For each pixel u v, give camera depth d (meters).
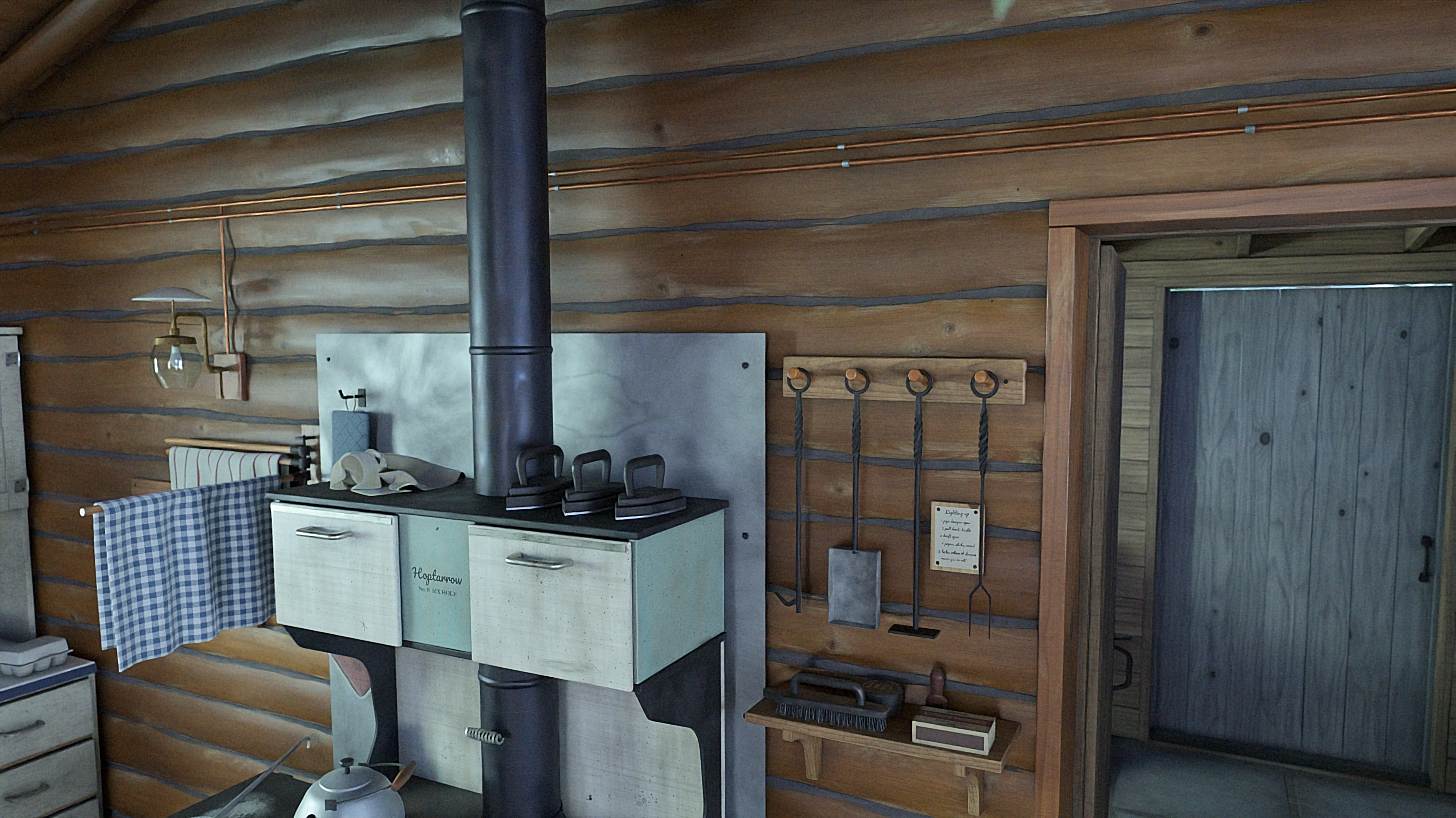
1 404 2.871
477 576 1.641
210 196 2.510
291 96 2.332
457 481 1.981
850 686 1.640
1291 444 3.975
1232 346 4.044
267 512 2.253
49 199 2.820
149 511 1.987
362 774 1.885
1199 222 1.516
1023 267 1.596
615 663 1.525
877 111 1.689
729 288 1.849
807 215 1.771
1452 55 1.321
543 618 1.583
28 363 2.948
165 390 2.645
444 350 2.134
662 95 1.875
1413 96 1.333
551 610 1.575
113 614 1.928
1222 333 4.056
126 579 1.956
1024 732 1.657
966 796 1.712
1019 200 1.600
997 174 1.601
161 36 2.541
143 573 1.986
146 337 2.661
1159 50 1.478
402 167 2.201
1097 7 1.520
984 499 1.658
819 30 1.723
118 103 2.648
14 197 2.900
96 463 2.821
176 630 2.068
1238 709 4.145
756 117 1.791
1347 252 3.759
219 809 2.039
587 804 1.953
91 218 2.714
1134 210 1.510
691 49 1.840
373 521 1.738
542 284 1.812
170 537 2.046
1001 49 1.588
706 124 1.838
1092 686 1.855
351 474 1.885
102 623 1.947
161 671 2.755
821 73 1.730
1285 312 3.946
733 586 1.855
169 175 2.561
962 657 1.696
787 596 1.849
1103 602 1.946
